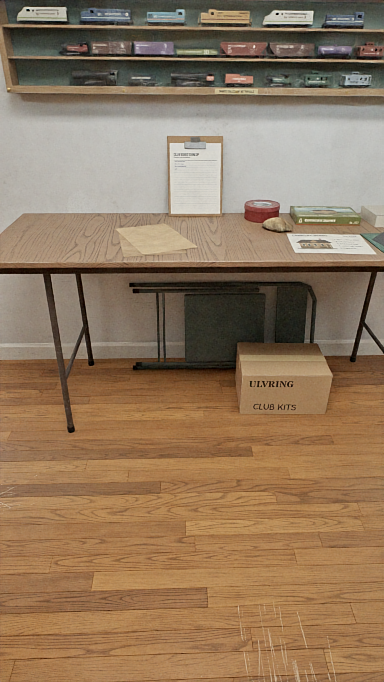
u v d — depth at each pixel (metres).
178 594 1.285
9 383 2.154
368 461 1.736
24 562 1.365
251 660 1.141
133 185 1.925
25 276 2.117
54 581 1.315
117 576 1.329
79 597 1.275
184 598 1.275
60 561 1.369
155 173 1.903
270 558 1.383
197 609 1.249
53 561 1.369
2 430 1.870
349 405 2.032
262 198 1.973
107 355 2.342
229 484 1.633
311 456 1.757
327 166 1.914
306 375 1.871
